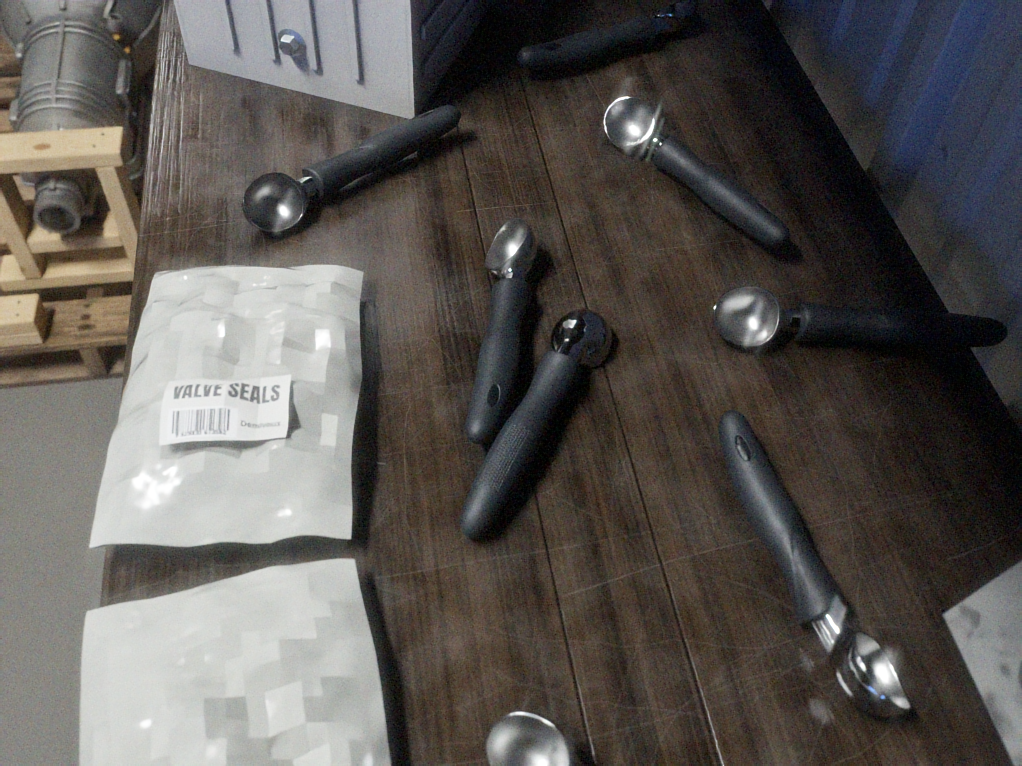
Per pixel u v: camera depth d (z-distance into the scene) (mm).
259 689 493
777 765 523
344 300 674
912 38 808
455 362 689
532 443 615
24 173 2253
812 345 715
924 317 690
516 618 569
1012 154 700
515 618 569
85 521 2045
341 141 837
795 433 663
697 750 527
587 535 607
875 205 817
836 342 718
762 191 821
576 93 896
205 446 590
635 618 573
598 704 540
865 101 880
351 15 795
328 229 768
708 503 625
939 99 765
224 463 576
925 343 694
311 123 850
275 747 477
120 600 565
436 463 634
